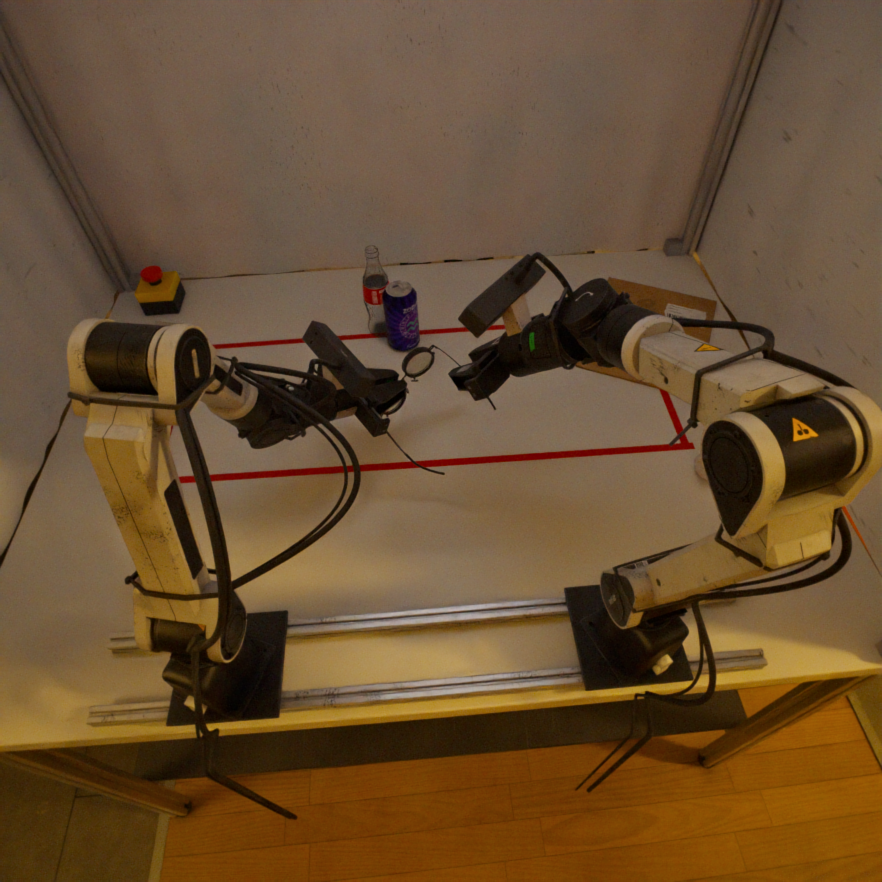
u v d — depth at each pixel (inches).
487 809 49.04
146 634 22.61
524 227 47.43
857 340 31.46
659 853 46.79
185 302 46.50
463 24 36.13
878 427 13.84
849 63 30.55
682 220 47.80
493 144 42.01
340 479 35.37
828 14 31.48
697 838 47.36
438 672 28.10
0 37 33.33
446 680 27.08
